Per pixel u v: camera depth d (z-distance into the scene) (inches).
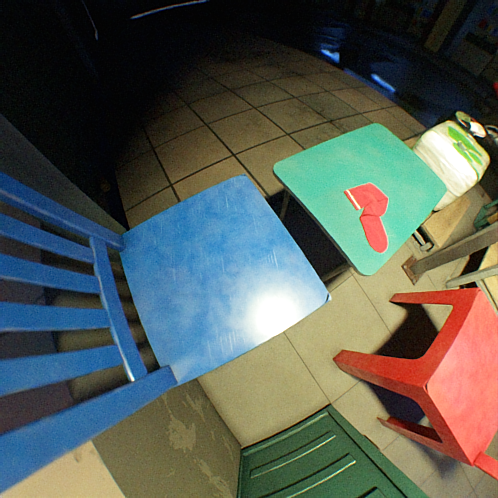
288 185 19.61
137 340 18.62
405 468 18.01
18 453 2.15
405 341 27.05
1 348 4.96
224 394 25.51
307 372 26.45
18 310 4.82
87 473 4.86
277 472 14.79
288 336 28.54
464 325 12.35
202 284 14.60
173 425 14.20
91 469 5.20
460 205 30.85
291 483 12.38
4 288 6.53
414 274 30.72
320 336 28.35
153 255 15.47
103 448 6.78
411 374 13.21
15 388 3.29
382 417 22.62
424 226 29.06
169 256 15.42
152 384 9.70
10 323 4.26
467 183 20.04
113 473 5.99
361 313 29.31
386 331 27.97
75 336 10.68
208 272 14.92
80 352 6.84
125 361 9.19
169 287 14.53
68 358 6.04
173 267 15.09
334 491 9.43
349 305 29.87
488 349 11.10
